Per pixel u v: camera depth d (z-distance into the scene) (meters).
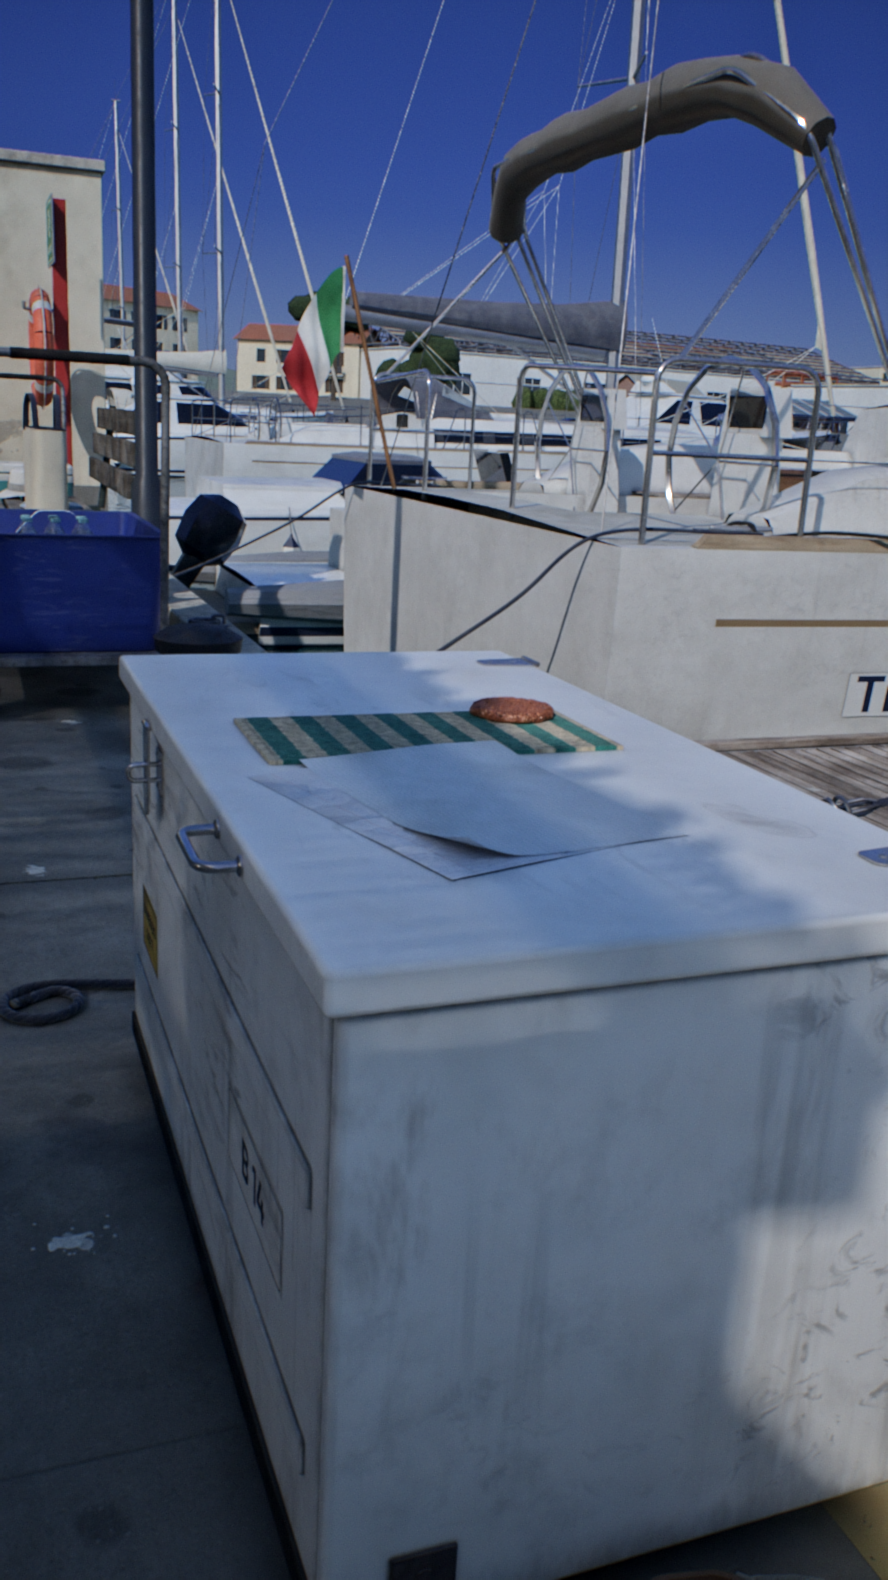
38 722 3.549
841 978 0.882
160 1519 1.028
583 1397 0.909
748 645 4.590
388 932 0.790
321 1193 0.813
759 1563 1.017
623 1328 0.903
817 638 4.668
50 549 3.495
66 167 7.494
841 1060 0.904
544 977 0.782
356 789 1.086
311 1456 0.878
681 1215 0.892
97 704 3.800
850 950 0.864
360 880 0.876
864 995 0.894
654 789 1.141
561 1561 0.949
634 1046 0.835
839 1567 1.018
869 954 0.872
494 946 0.778
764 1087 0.885
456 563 5.752
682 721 4.626
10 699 3.802
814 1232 0.944
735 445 5.428
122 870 2.458
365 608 7.080
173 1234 1.384
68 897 2.309
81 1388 1.160
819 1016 0.885
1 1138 1.545
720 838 1.012
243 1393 1.092
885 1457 1.050
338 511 11.219
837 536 5.090
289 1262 0.912
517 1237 0.846
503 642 5.298
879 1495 1.089
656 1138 0.864
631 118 5.229
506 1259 0.848
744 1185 0.905
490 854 0.939
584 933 0.806
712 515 5.599
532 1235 0.850
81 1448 1.093
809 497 5.089
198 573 10.677
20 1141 1.541
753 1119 0.890
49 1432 1.108
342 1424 0.838
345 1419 0.838
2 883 2.358
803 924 0.845
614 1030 0.825
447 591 5.876
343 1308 0.812
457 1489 0.891
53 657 3.535
